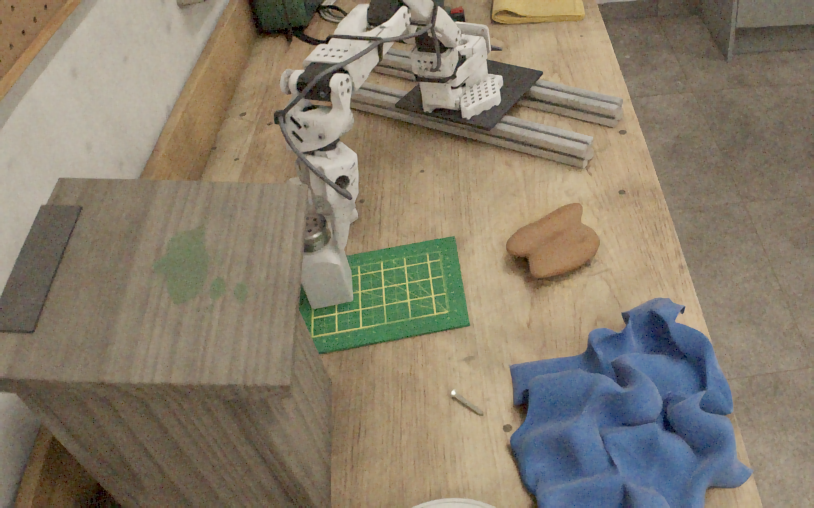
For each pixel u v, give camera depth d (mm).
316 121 653
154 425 454
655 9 3052
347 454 637
